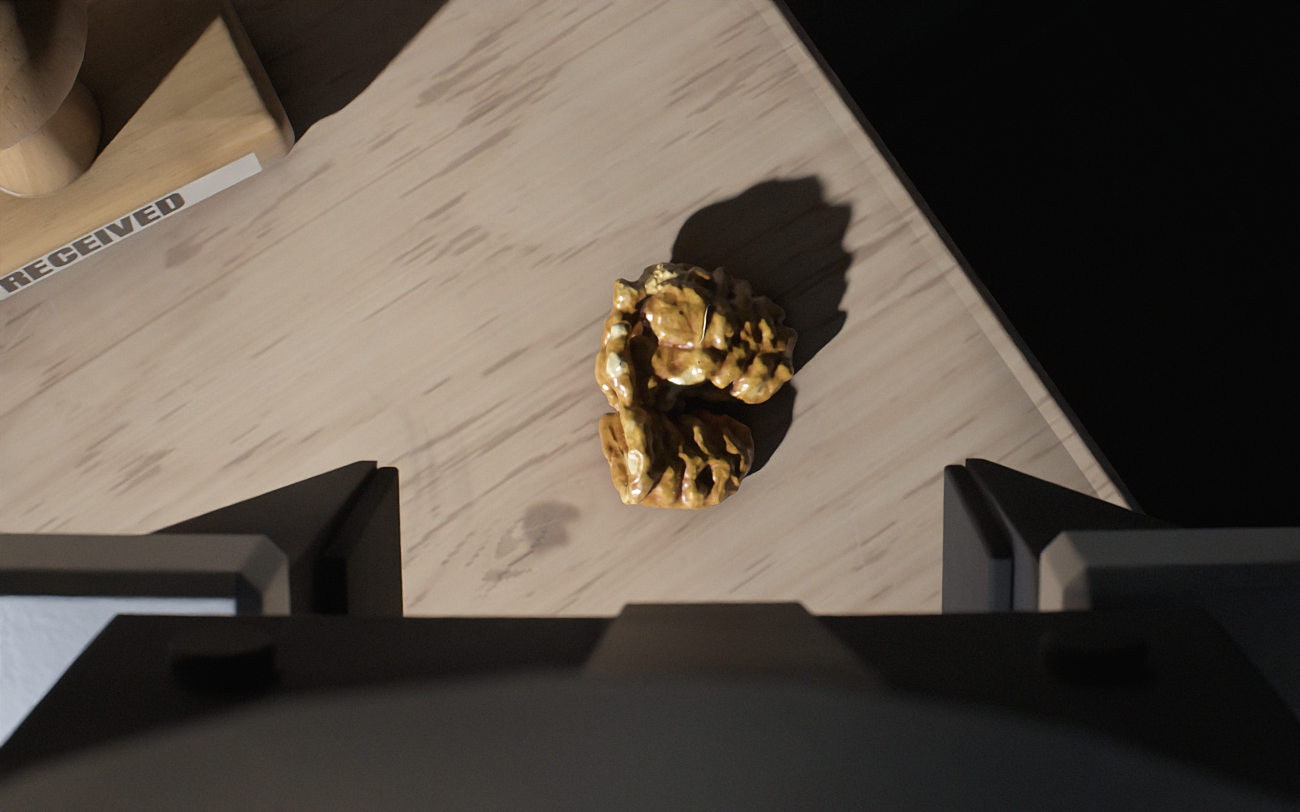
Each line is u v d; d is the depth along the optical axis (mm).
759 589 296
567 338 301
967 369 307
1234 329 1292
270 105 286
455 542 292
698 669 81
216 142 284
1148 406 1274
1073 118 1311
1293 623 142
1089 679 120
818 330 306
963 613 133
